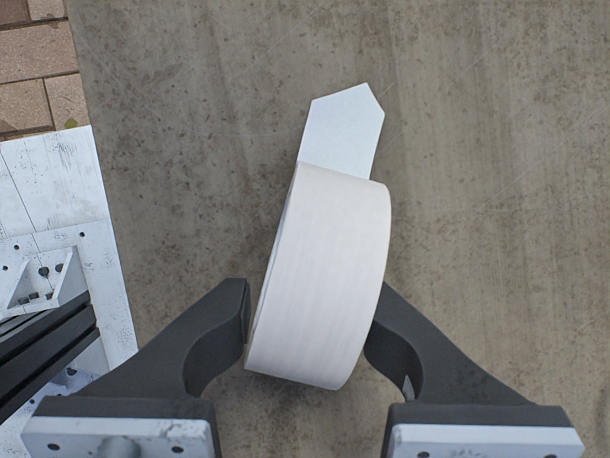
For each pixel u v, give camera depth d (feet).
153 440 0.333
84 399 0.356
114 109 0.703
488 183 0.743
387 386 0.783
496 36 0.712
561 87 0.727
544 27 0.713
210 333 0.477
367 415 0.789
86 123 3.229
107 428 0.334
